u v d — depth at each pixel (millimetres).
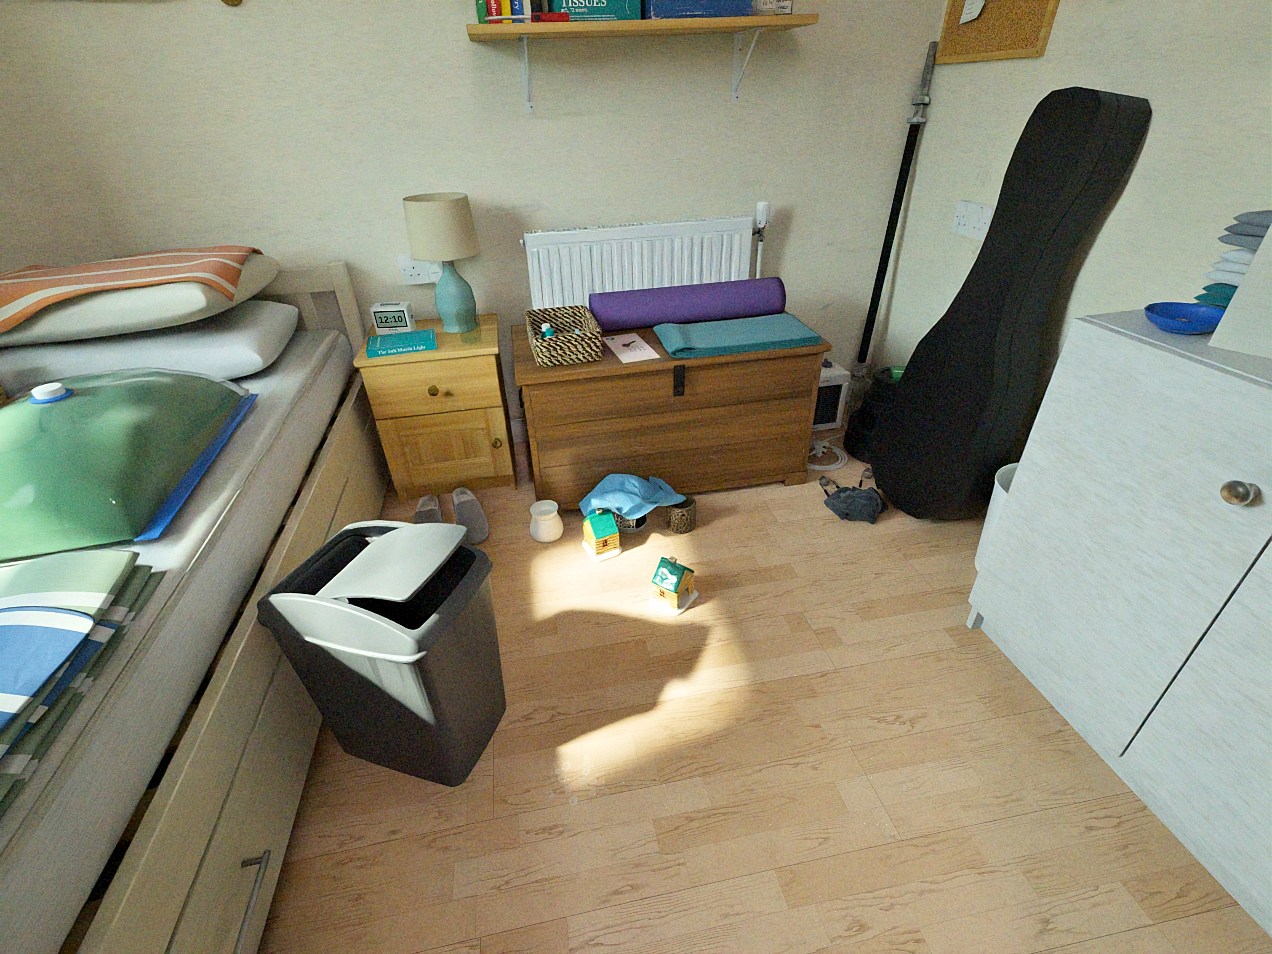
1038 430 1152
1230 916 953
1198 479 890
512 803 1131
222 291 1385
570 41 1696
